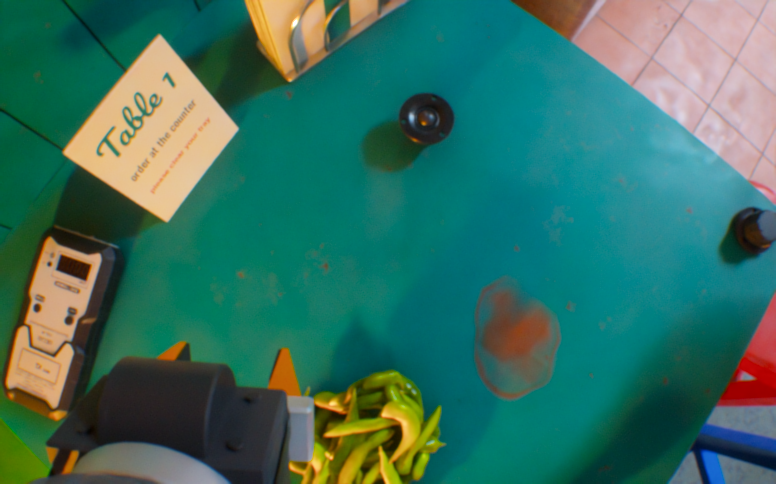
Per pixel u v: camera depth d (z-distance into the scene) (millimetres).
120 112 328
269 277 420
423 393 406
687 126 1248
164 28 727
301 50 437
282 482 195
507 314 420
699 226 442
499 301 421
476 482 393
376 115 450
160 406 163
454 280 425
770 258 439
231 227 427
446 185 440
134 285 414
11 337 379
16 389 368
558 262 431
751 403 846
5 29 490
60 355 376
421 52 464
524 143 451
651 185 448
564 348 417
